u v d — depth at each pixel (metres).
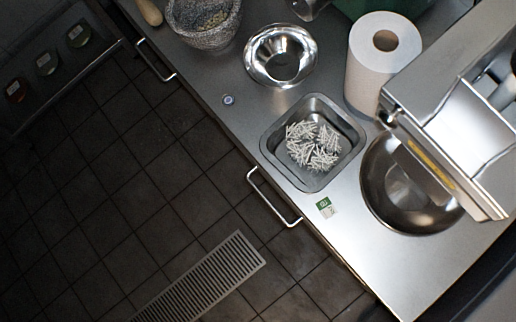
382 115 0.560
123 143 1.871
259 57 0.944
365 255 0.815
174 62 0.984
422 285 0.785
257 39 0.927
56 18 1.920
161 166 1.820
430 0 0.884
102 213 1.789
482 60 0.475
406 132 0.613
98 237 1.760
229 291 1.639
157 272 1.691
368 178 0.824
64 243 1.768
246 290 1.635
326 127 0.896
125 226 1.761
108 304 1.671
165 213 1.759
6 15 1.681
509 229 0.929
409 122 0.577
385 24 0.697
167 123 1.874
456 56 0.576
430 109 0.559
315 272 1.627
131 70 1.976
